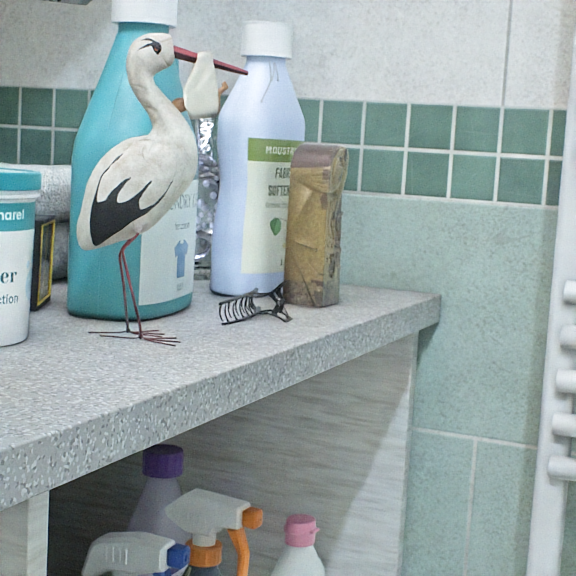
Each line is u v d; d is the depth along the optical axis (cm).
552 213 114.7
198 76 81.6
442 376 120.9
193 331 87.3
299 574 114.7
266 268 108.1
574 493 116.4
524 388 117.5
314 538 116.8
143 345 80.3
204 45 128.5
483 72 116.2
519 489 118.7
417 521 123.5
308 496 126.1
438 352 120.8
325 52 122.8
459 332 119.7
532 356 116.9
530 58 114.2
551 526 108.6
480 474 120.2
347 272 124.1
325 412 124.4
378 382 121.6
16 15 138.2
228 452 129.6
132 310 89.7
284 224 109.8
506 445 118.8
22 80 138.7
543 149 114.5
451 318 119.9
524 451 118.1
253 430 128.1
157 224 90.3
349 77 122.0
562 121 113.5
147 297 90.4
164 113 80.6
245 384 76.2
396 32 119.4
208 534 101.5
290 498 127.0
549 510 108.5
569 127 104.6
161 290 91.9
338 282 107.5
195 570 102.2
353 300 110.6
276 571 115.2
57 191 108.0
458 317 119.6
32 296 91.9
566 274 105.8
